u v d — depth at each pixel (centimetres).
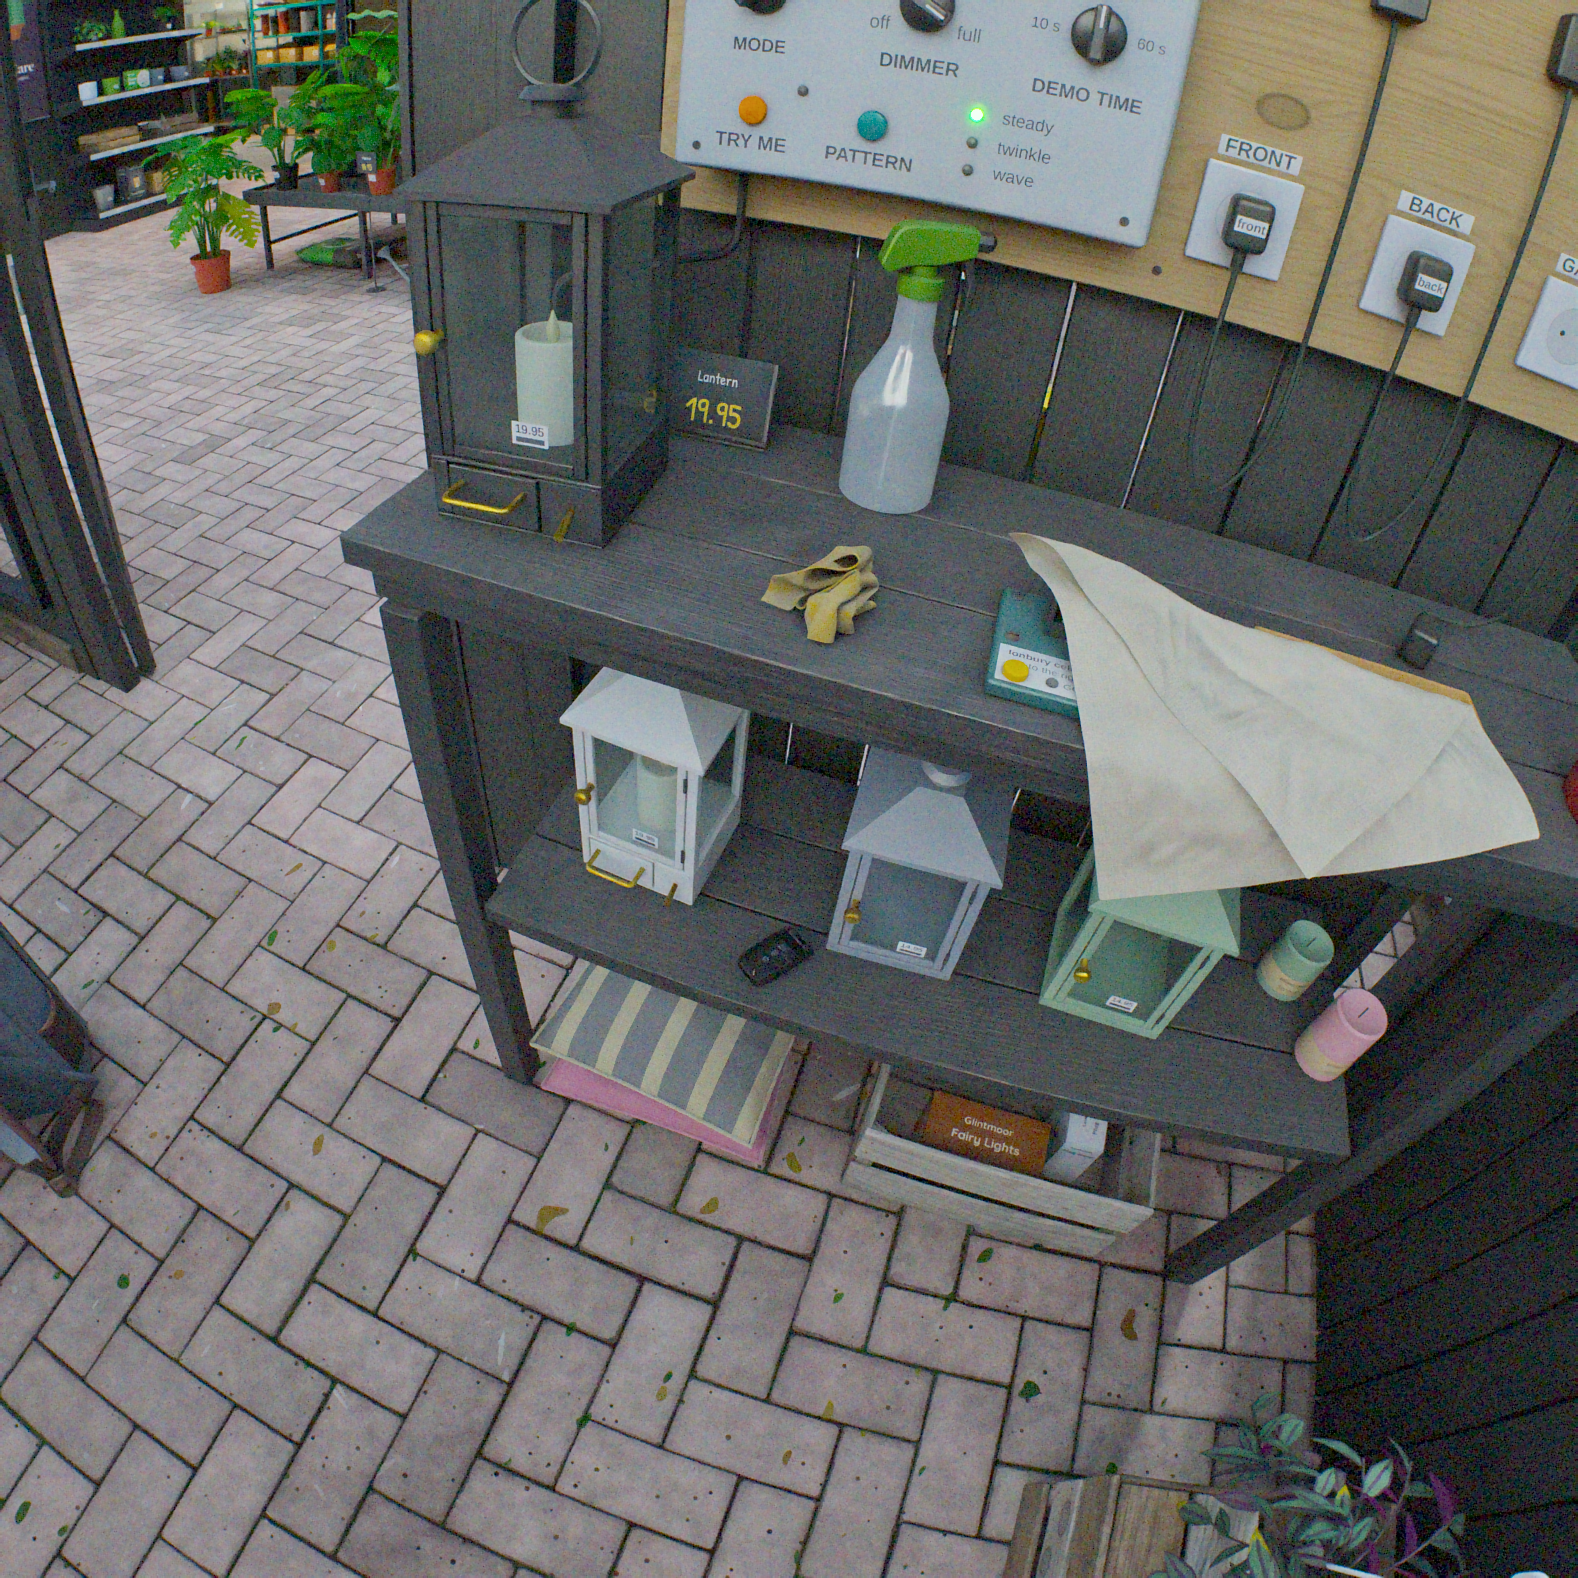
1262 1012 88.7
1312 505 79.1
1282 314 66.4
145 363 333.4
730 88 65.1
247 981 127.9
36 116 482.7
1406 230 58.1
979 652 61.8
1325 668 56.0
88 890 134.6
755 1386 90.8
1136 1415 87.4
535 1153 114.2
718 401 83.2
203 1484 67.2
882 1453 84.3
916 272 66.7
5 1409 65.4
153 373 324.1
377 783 167.3
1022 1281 103.9
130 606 170.4
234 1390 78.1
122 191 566.7
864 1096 127.2
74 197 542.1
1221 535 84.3
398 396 315.2
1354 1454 51.4
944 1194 106.8
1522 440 67.7
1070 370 80.5
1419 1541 53.3
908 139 63.5
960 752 60.7
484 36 75.3
